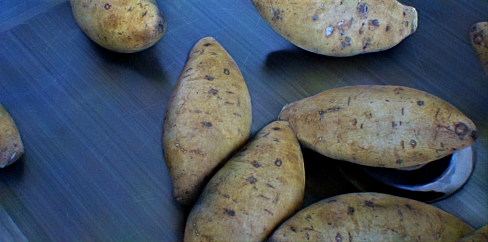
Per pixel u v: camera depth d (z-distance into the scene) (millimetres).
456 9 621
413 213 446
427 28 608
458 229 455
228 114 503
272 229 455
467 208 502
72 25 627
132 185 524
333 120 490
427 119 478
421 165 521
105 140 549
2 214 214
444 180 515
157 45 608
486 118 548
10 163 522
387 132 481
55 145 548
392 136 481
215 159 492
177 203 513
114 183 525
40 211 513
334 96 498
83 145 547
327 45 567
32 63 601
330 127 491
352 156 496
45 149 546
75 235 500
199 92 507
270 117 557
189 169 489
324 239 436
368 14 561
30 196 521
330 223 439
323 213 444
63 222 507
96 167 535
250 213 452
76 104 572
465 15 616
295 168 474
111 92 578
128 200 516
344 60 590
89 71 593
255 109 562
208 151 491
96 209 513
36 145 549
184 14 630
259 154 473
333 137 492
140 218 507
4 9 620
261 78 581
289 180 467
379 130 481
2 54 609
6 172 535
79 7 586
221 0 639
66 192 522
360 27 562
